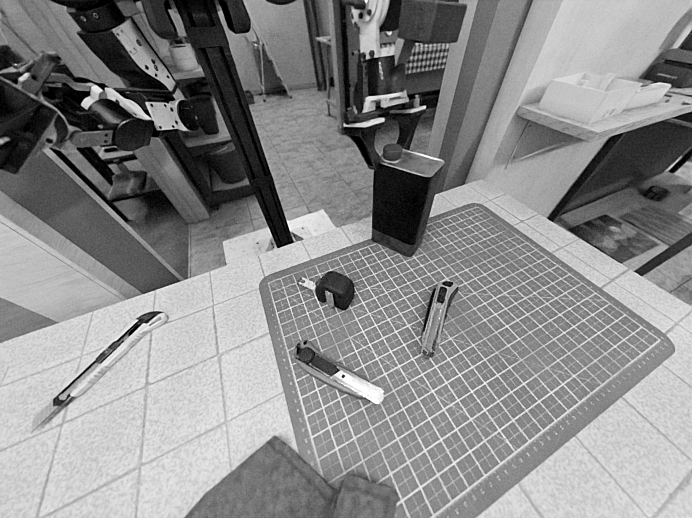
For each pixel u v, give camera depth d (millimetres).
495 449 292
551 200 1097
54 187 563
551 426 306
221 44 417
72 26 976
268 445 282
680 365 354
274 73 3820
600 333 385
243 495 254
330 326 403
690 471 277
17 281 504
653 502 261
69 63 1036
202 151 1592
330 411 322
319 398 332
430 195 401
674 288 1301
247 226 1721
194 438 308
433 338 372
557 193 1072
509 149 707
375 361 364
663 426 306
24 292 525
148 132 421
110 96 399
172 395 341
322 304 432
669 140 1385
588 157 957
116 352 371
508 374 348
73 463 293
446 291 420
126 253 728
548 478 276
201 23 391
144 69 409
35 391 348
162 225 1749
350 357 368
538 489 270
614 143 1007
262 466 268
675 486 269
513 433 302
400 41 289
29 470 290
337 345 381
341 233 561
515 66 571
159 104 434
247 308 433
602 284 451
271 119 3164
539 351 368
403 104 374
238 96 485
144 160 1382
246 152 555
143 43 404
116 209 1711
